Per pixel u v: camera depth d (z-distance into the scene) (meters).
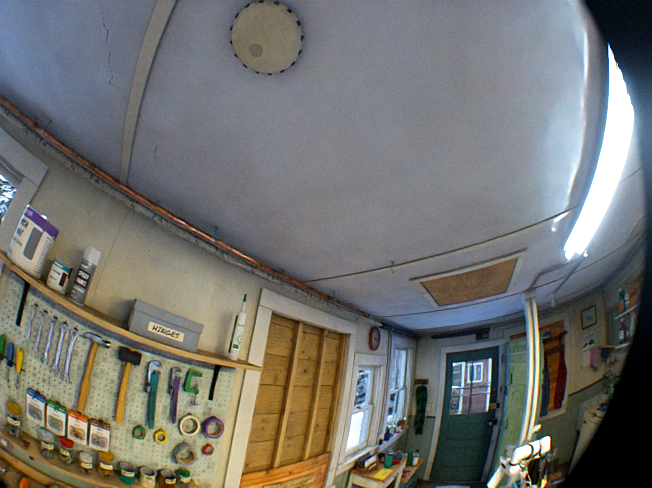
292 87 0.395
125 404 0.579
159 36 0.306
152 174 0.728
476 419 1.573
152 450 0.575
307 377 1.373
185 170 0.679
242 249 1.153
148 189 0.824
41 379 0.353
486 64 0.222
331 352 1.605
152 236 0.896
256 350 1.090
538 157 0.293
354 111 0.410
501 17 0.136
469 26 0.187
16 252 0.332
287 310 1.309
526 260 0.670
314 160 0.551
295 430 1.170
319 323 1.474
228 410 0.893
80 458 0.292
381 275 1.105
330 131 0.467
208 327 0.971
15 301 0.363
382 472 1.163
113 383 0.580
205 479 0.655
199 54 0.351
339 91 0.381
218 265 1.099
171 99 0.450
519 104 0.237
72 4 0.183
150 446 0.566
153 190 0.823
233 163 0.616
